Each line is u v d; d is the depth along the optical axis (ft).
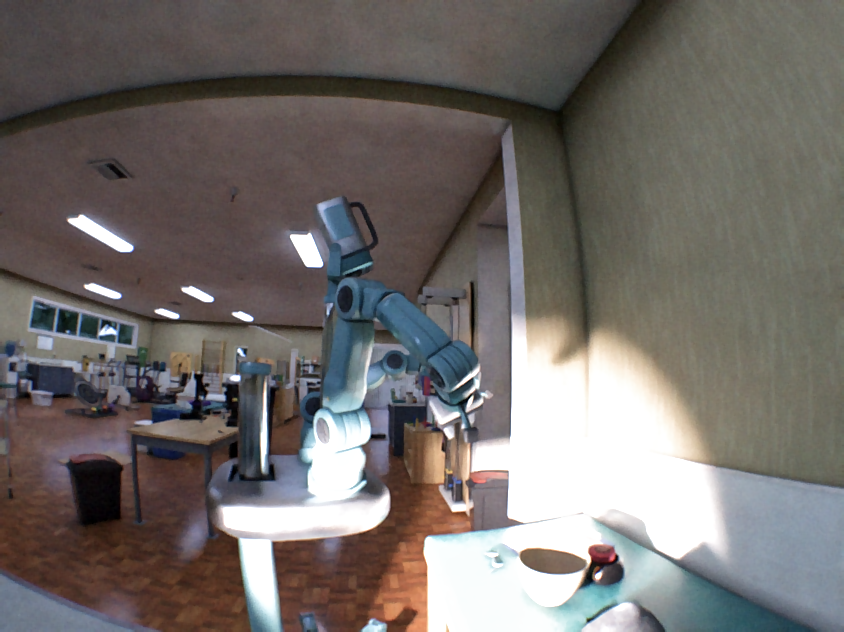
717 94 2.197
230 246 14.300
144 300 25.869
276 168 8.620
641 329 3.487
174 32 3.102
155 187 8.669
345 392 2.398
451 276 13.273
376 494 2.560
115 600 3.137
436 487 11.819
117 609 2.967
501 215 9.517
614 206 3.963
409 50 4.109
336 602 4.748
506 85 4.747
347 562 6.222
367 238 13.964
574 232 4.823
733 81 1.987
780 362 1.826
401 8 3.387
